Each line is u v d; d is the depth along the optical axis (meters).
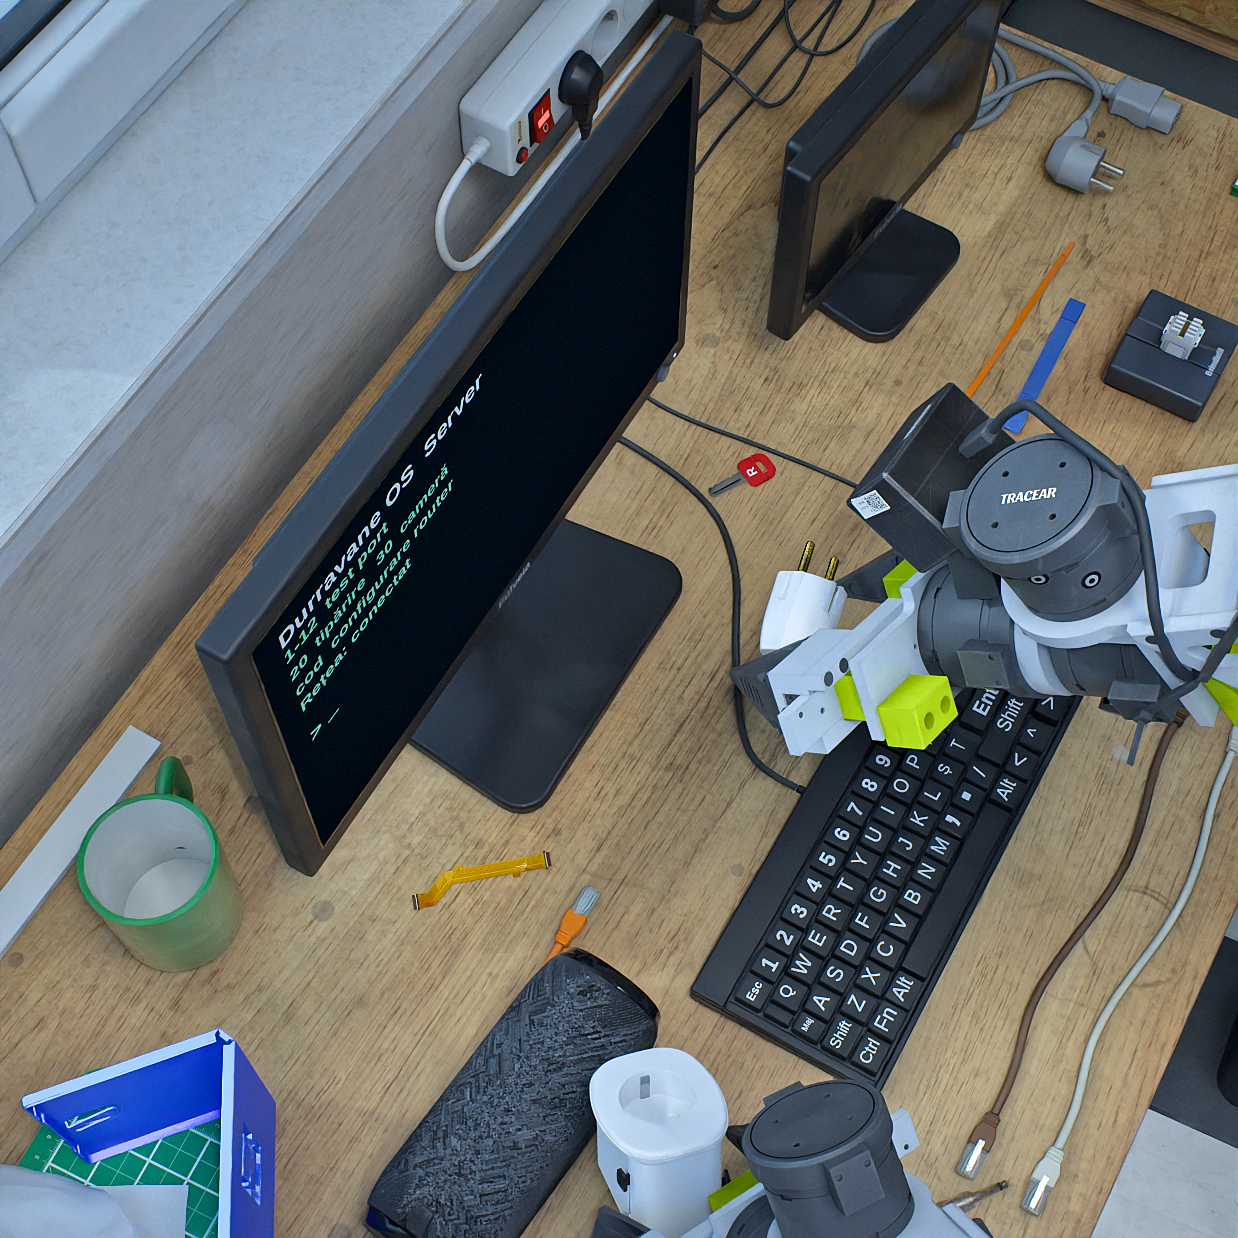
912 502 0.762
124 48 1.083
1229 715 0.784
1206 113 1.446
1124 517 0.705
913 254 1.361
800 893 1.118
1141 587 0.731
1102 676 0.778
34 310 1.096
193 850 1.127
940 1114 1.076
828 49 1.474
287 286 1.174
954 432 0.784
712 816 1.163
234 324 1.136
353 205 1.203
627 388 1.165
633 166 0.990
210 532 1.234
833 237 1.228
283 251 1.148
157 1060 0.950
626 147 0.969
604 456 1.190
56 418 1.060
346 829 1.071
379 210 1.239
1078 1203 1.052
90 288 1.104
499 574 1.106
